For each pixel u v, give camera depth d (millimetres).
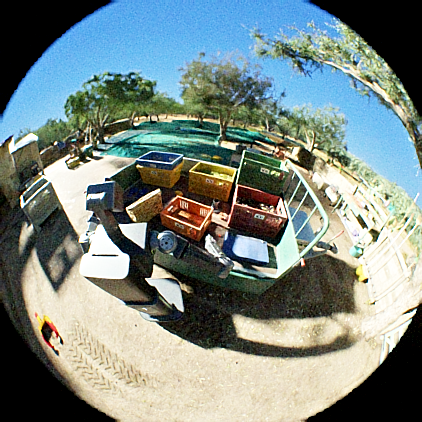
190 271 1123
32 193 1250
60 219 1594
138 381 356
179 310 961
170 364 637
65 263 1072
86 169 3320
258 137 12310
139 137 7010
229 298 1310
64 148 5655
